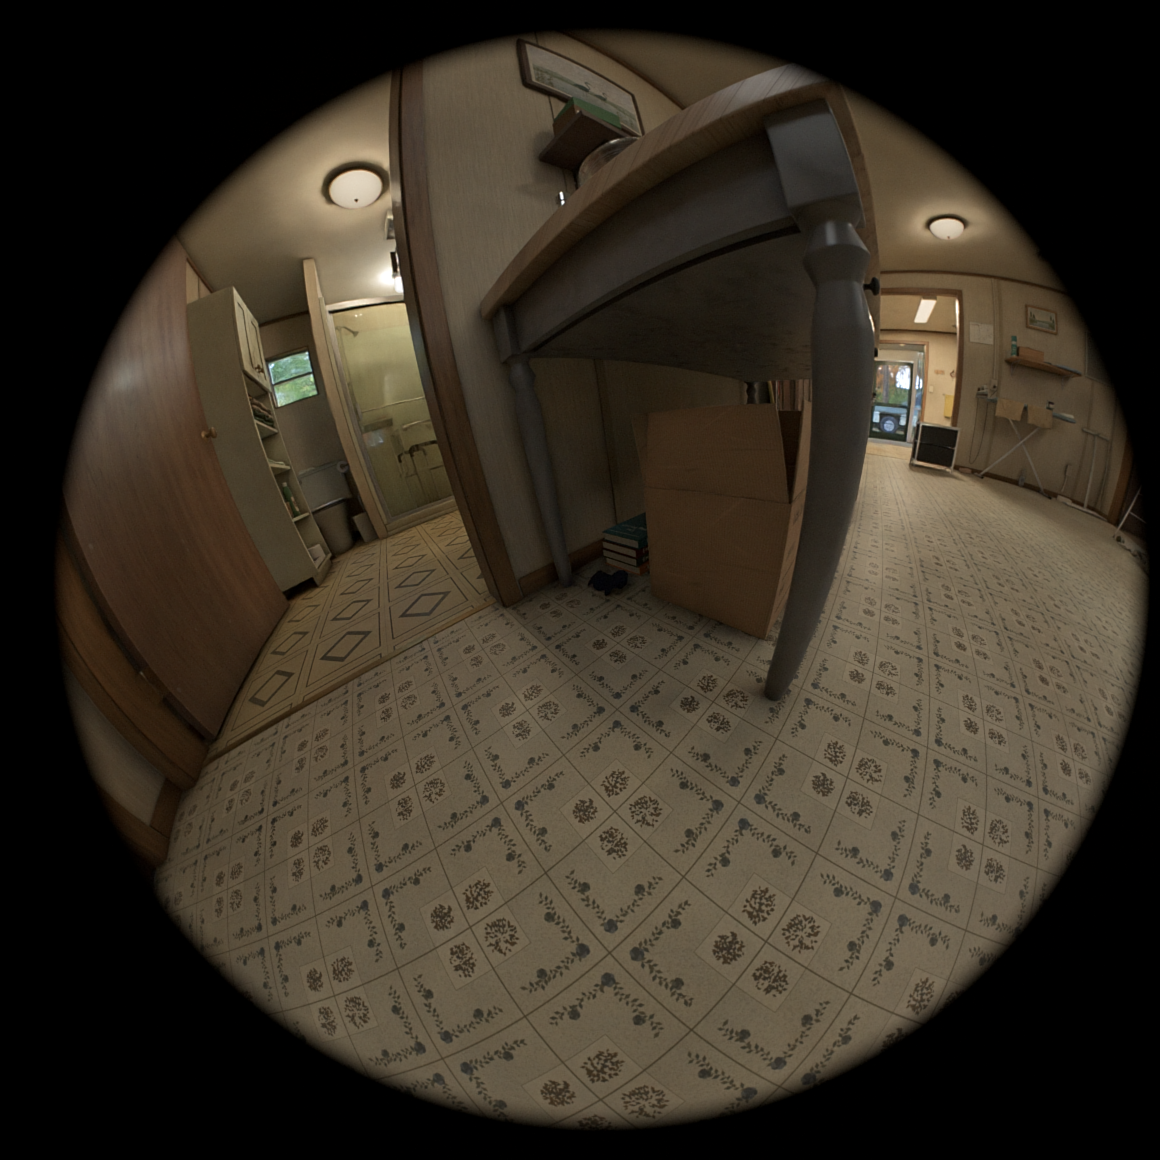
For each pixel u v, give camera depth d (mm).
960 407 1533
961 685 281
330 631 774
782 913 156
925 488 1262
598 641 586
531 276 345
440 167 232
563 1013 102
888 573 600
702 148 102
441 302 399
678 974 129
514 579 746
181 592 369
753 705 392
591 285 300
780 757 311
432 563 1174
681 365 821
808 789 262
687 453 455
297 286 928
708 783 306
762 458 366
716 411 379
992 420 1289
